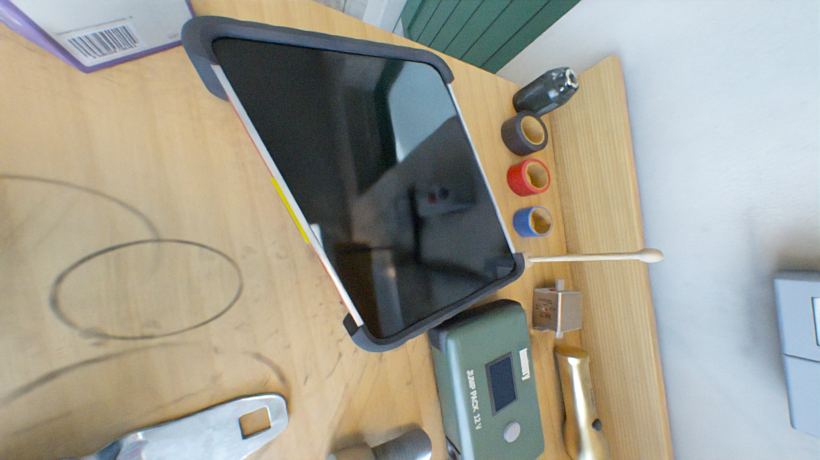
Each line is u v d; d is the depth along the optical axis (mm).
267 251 129
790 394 161
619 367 256
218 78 98
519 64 338
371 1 879
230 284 120
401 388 165
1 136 88
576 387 237
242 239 124
